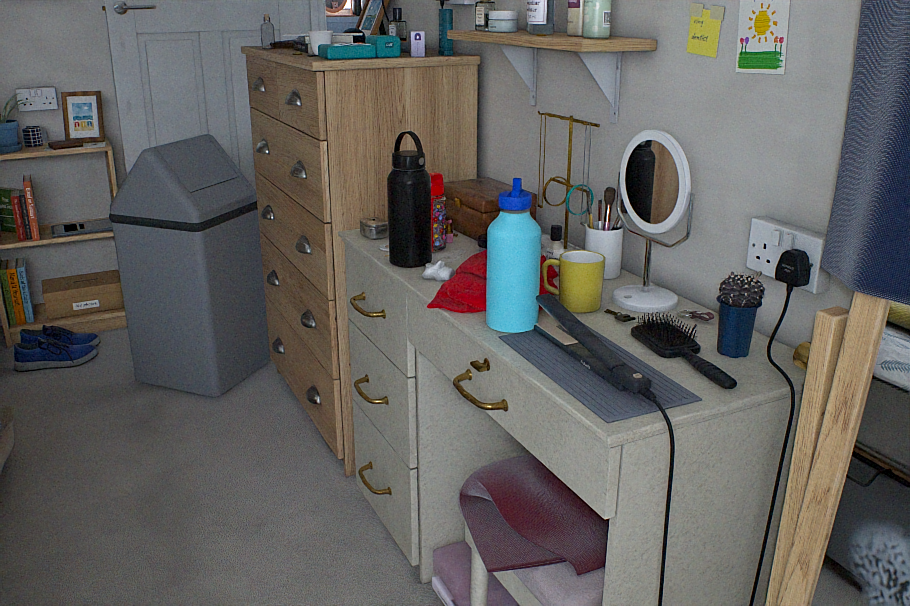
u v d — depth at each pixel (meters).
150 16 3.219
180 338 2.738
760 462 1.220
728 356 1.284
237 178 2.795
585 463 1.132
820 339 0.946
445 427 1.791
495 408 1.320
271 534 2.085
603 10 1.487
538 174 1.970
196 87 3.387
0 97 3.157
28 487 2.273
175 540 2.057
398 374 1.771
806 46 1.216
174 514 2.162
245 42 3.416
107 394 2.820
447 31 1.912
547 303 1.329
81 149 3.091
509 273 1.336
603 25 1.497
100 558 1.985
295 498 2.237
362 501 2.225
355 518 2.152
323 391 2.340
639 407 1.118
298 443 2.515
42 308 3.388
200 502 2.216
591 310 1.458
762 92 1.308
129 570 1.945
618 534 1.128
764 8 1.274
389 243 1.712
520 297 1.351
